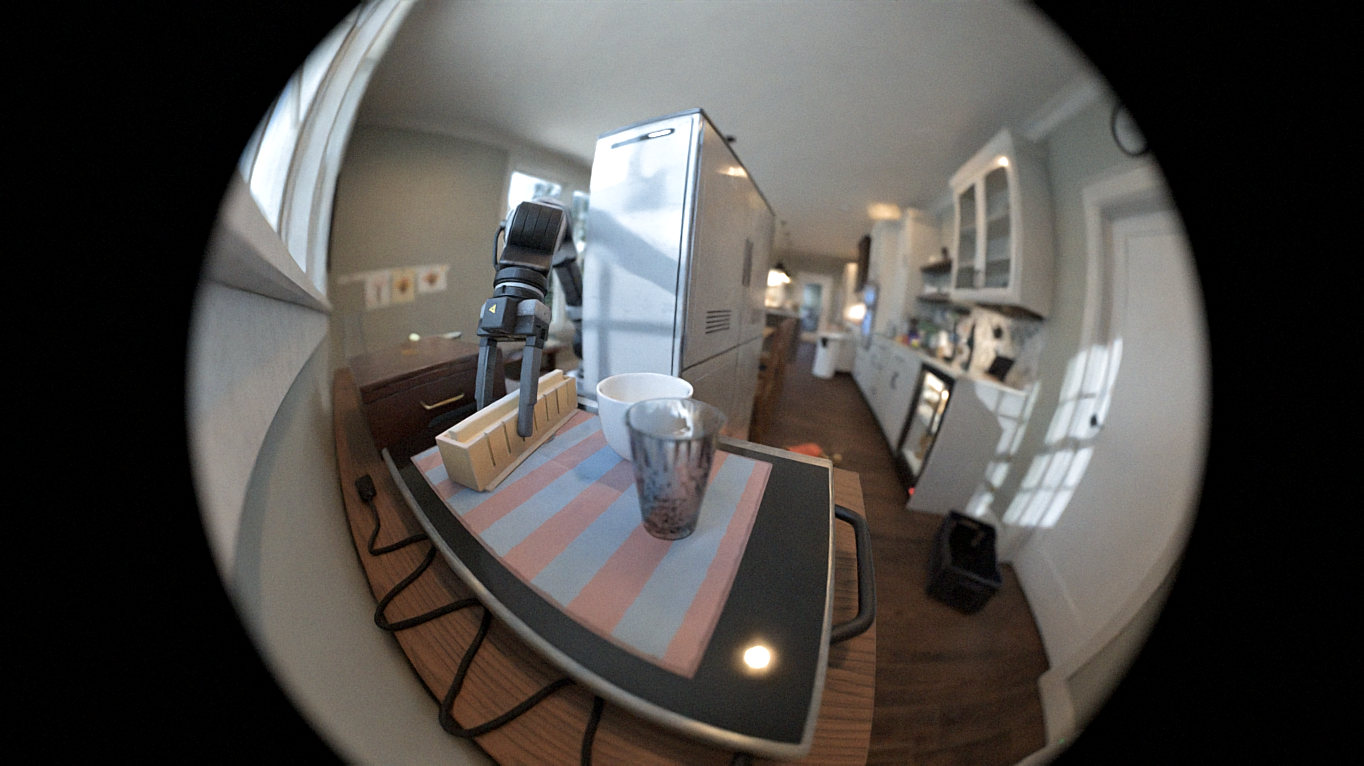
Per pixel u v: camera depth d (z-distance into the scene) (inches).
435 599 5.18
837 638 5.09
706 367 25.36
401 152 34.28
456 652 3.93
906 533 48.99
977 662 16.31
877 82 33.56
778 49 32.32
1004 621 20.33
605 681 3.81
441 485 8.04
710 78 47.22
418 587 5.22
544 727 2.97
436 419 13.02
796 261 318.03
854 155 74.89
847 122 55.92
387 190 36.85
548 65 34.45
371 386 9.13
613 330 22.12
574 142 81.69
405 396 11.46
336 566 2.91
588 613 5.28
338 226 26.34
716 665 4.40
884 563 42.13
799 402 125.79
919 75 24.47
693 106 62.04
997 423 42.78
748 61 38.55
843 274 301.07
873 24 16.00
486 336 10.98
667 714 3.27
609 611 5.46
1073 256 19.20
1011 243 36.09
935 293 83.75
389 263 47.77
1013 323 45.06
